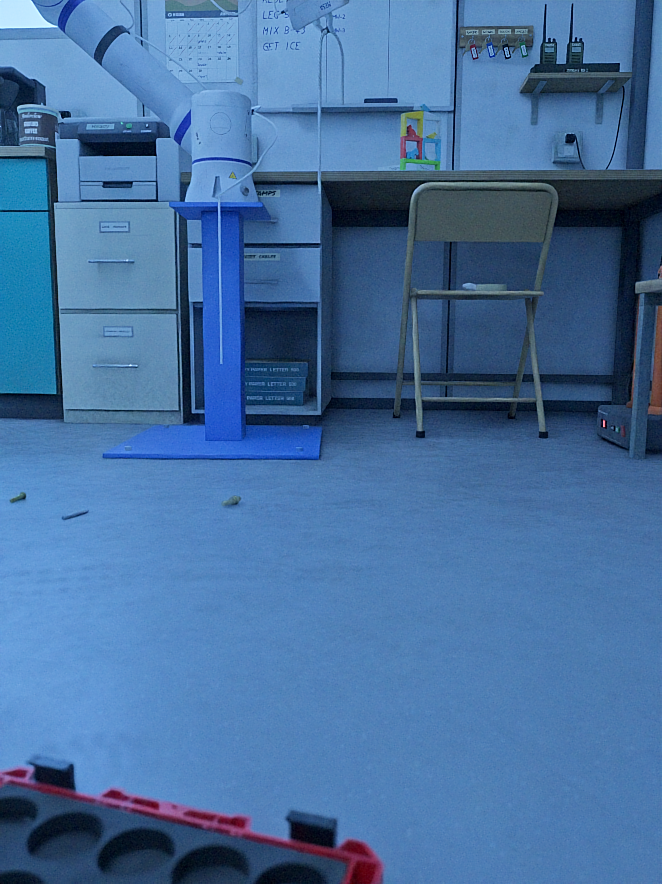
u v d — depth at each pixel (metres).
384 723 0.609
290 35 2.795
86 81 2.880
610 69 2.640
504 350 2.933
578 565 1.021
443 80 2.785
